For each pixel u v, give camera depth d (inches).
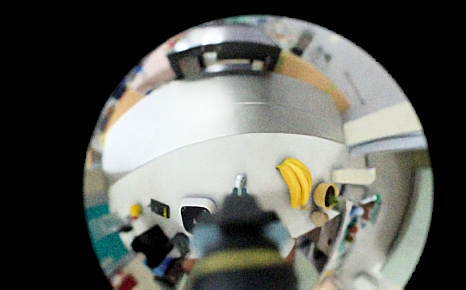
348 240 18.86
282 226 2.68
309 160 12.58
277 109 10.17
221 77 7.00
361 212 18.13
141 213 7.30
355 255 23.68
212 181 10.00
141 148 5.98
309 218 14.42
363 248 20.22
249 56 5.35
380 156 12.99
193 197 9.68
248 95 8.86
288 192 12.48
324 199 11.05
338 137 13.84
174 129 7.42
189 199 8.92
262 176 11.29
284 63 9.49
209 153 9.38
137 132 4.89
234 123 9.39
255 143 10.43
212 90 7.42
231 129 9.46
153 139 6.56
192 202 8.52
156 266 4.89
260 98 9.32
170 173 8.39
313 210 14.34
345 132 13.57
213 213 2.96
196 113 7.82
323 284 36.00
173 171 8.48
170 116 6.68
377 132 5.92
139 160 6.21
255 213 1.98
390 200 10.86
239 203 2.34
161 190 8.27
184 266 44.61
